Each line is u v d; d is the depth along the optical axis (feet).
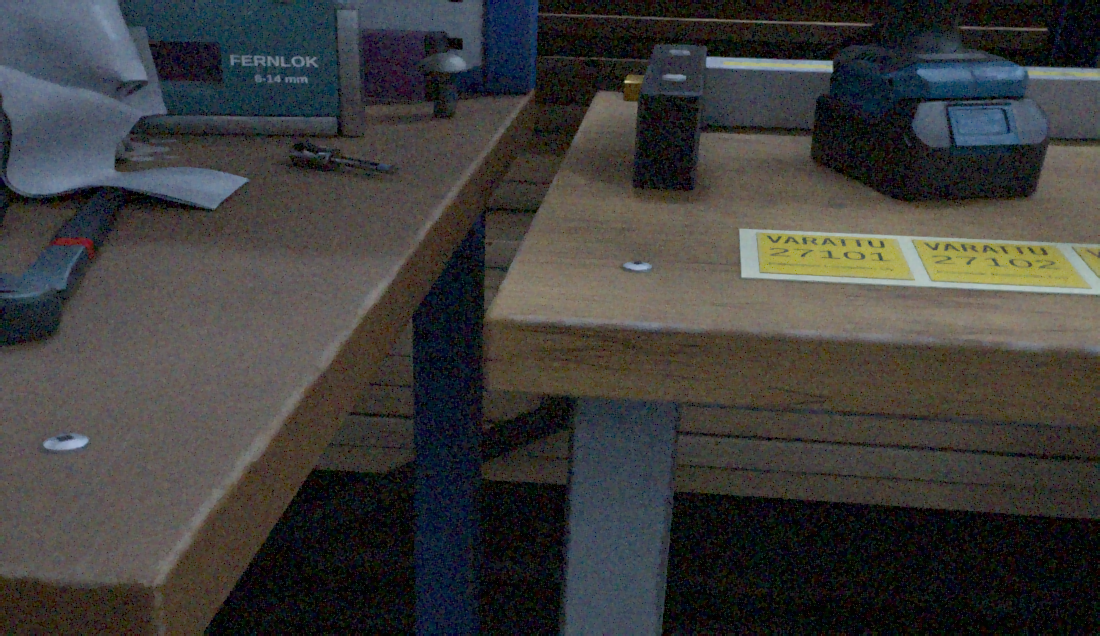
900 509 6.551
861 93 2.308
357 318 1.607
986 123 2.183
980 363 1.591
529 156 5.944
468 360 3.222
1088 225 2.085
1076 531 6.399
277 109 2.527
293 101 2.522
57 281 1.606
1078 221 2.106
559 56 8.687
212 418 1.316
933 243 1.952
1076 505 5.079
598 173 2.337
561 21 8.573
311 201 2.105
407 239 1.921
